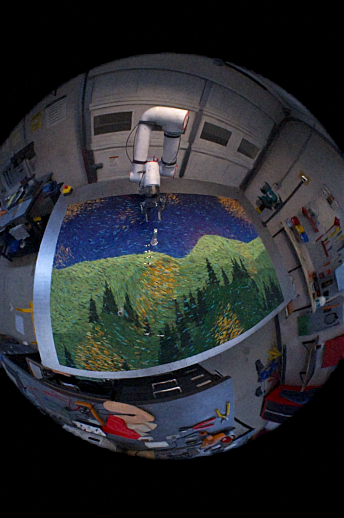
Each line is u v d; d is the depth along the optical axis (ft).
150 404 0.928
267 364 3.544
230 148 3.857
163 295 1.808
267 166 4.144
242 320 1.802
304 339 2.452
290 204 3.616
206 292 1.940
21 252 3.279
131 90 1.227
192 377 1.718
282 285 2.324
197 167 4.844
